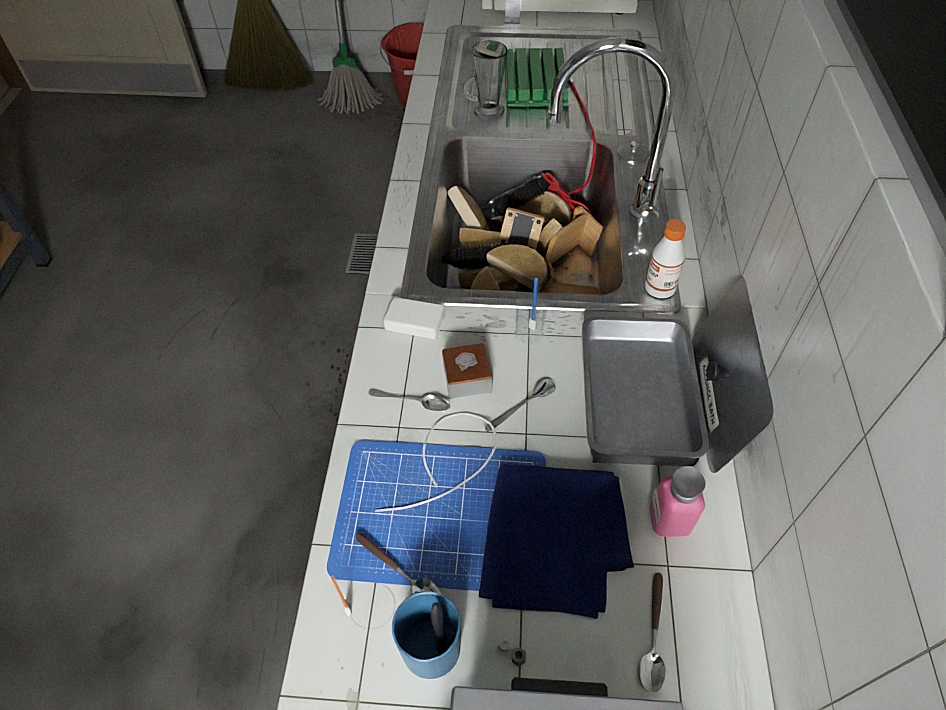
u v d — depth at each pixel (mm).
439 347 1218
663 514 958
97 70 3093
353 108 3070
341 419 1133
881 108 742
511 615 942
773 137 971
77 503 1971
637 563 981
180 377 2230
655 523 995
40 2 2865
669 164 1506
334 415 2132
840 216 759
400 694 885
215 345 2305
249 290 2450
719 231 1213
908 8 747
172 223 2667
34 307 2422
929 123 676
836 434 746
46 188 2808
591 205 1673
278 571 1844
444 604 873
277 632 1750
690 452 1029
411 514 1029
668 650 911
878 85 751
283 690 890
